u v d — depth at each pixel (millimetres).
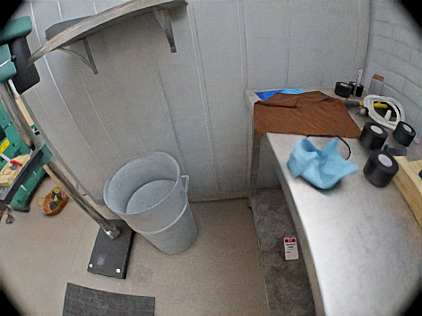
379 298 138
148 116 879
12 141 1290
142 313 781
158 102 828
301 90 696
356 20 498
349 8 463
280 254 851
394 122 421
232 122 921
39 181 1717
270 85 777
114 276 933
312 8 506
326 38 594
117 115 861
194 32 614
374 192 284
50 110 785
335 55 643
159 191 1160
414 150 340
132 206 1015
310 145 356
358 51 605
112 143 990
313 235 254
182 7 534
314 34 589
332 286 184
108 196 783
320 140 432
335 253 221
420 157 314
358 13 469
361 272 183
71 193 817
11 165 399
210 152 1060
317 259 223
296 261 803
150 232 806
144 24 571
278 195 1147
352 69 680
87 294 839
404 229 202
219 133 968
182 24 584
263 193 1177
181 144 1013
